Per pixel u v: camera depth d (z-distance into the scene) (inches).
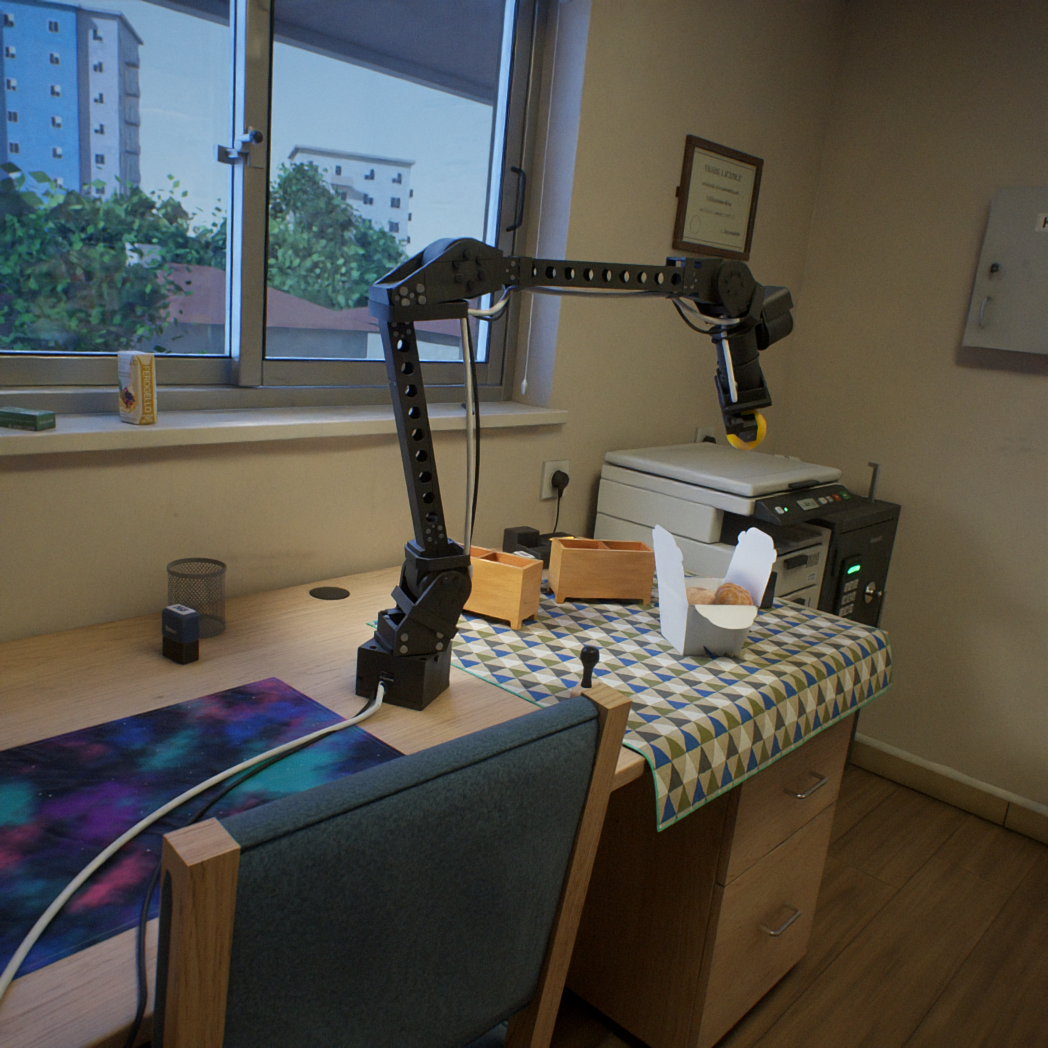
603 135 76.28
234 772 39.14
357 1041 29.80
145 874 32.42
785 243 102.13
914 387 100.07
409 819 27.28
